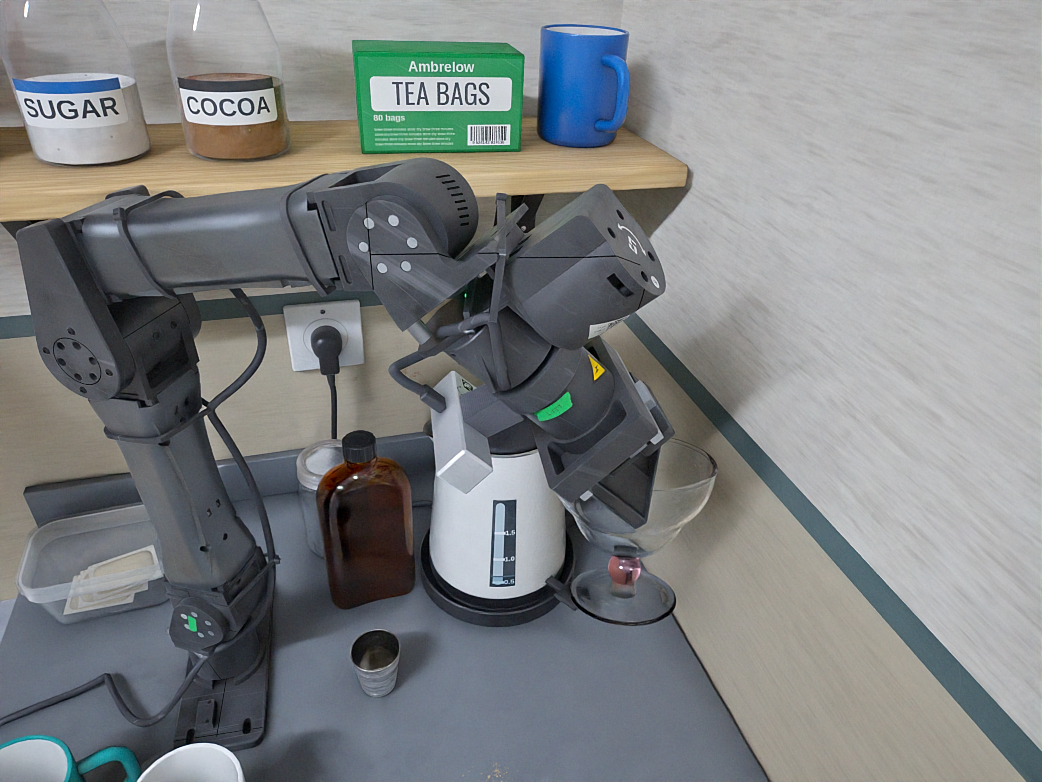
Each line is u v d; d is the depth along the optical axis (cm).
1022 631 37.9
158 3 61.3
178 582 59.3
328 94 69.1
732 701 68.7
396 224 35.4
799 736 58.7
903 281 42.6
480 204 79.8
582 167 60.2
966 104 37.2
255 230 39.2
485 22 69.8
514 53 58.9
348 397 88.4
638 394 44.4
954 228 38.8
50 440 80.0
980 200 37.1
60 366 47.1
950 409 40.5
